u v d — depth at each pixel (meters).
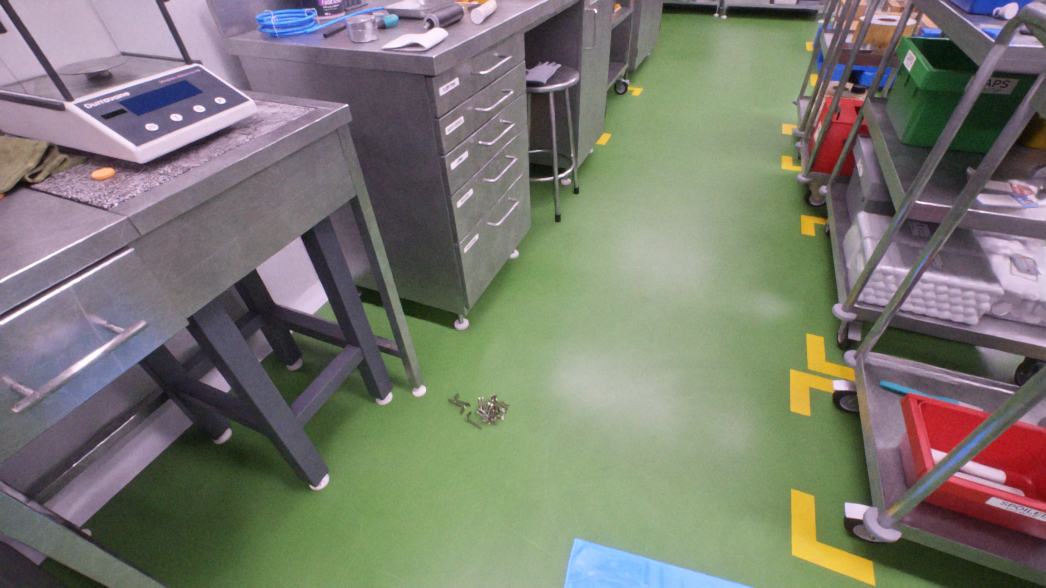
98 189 0.606
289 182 0.766
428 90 1.015
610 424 1.275
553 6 1.454
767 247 1.871
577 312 1.617
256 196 0.716
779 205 2.111
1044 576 0.820
